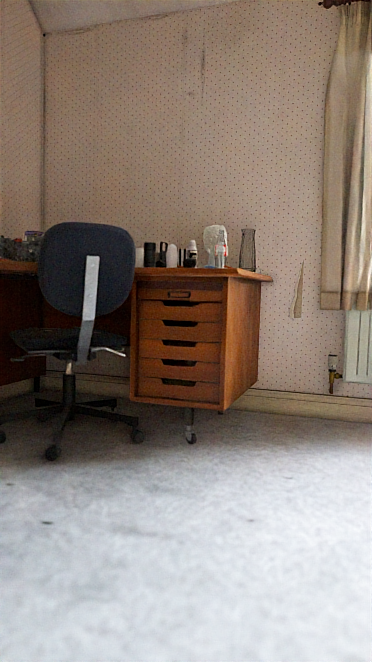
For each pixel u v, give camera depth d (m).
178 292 1.943
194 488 1.589
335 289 2.357
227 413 2.583
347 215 2.408
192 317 1.950
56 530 1.290
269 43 2.514
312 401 2.552
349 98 2.362
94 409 2.059
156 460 1.841
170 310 1.978
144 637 0.901
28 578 1.074
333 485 1.645
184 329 1.964
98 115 2.845
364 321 2.360
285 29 2.484
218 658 0.855
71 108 2.898
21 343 1.887
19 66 2.741
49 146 2.962
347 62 2.337
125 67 2.772
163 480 1.649
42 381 3.071
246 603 1.008
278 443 2.090
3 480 1.612
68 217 2.953
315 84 2.456
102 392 2.940
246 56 2.555
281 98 2.513
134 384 2.022
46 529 1.294
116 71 2.791
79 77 2.867
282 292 2.578
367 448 2.054
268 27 2.510
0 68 2.600
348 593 1.051
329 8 2.412
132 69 2.760
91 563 1.139
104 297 1.835
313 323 2.539
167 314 1.983
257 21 2.525
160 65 2.706
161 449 1.970
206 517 1.387
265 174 2.565
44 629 0.915
